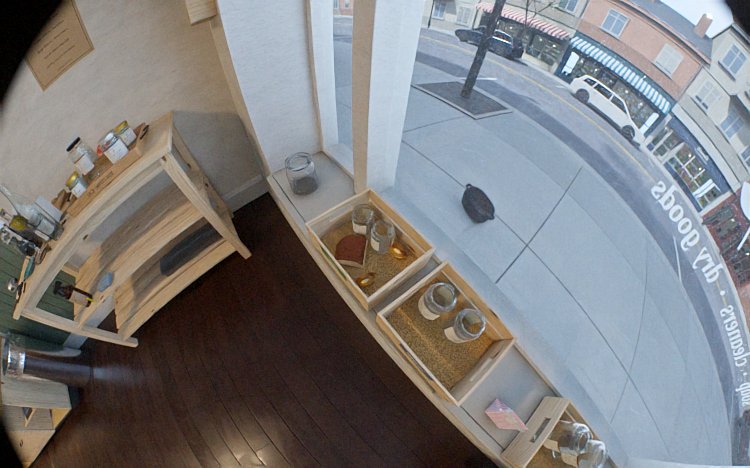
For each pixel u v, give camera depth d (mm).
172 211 685
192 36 351
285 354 912
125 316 684
